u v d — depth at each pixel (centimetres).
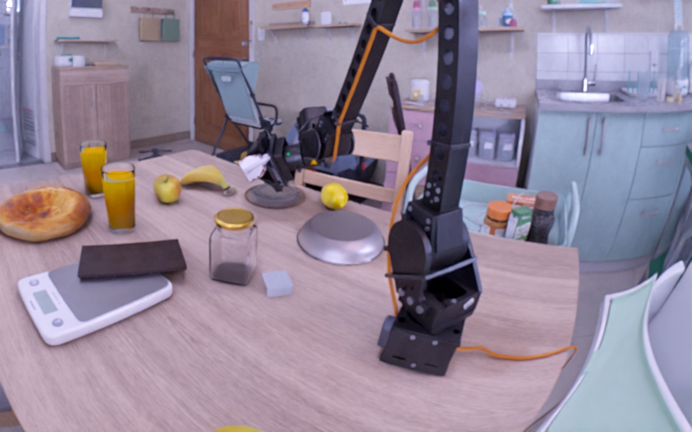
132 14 360.8
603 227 78.9
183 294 45.6
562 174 103.0
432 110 169.2
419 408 19.6
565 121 104.9
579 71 131.4
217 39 368.4
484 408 14.7
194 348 34.3
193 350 33.9
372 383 25.7
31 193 69.1
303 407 23.9
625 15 106.1
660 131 59.8
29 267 47.9
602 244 76.3
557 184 104.2
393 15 45.0
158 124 382.6
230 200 81.4
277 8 304.0
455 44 31.0
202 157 116.1
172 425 21.8
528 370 16.6
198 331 37.5
